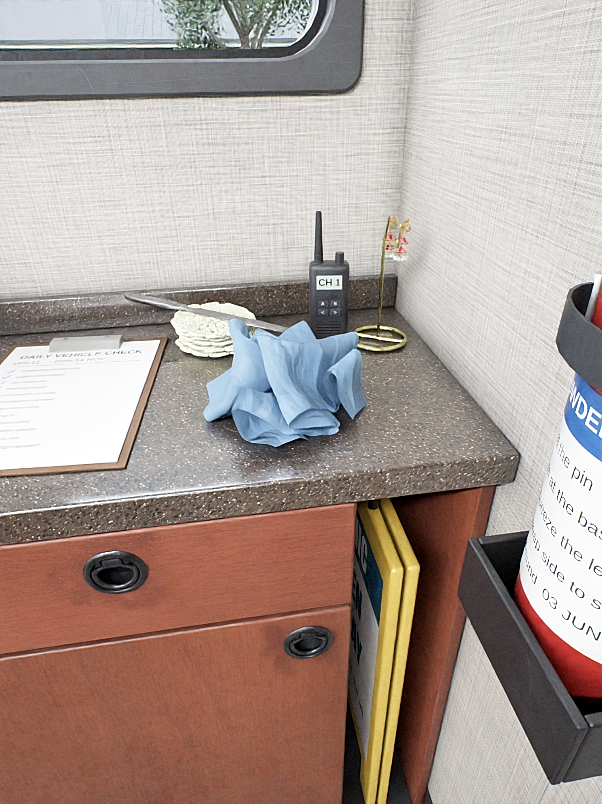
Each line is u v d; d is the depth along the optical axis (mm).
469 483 547
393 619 712
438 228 694
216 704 696
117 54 701
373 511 754
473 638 708
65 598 552
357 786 1051
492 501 615
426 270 749
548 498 289
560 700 274
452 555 699
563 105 426
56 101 692
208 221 800
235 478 510
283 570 583
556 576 287
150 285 836
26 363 722
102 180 748
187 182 767
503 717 640
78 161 731
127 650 611
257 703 710
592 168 400
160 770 759
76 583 544
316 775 843
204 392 656
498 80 518
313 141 766
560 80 427
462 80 590
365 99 749
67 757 705
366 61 725
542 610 304
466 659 739
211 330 741
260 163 770
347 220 832
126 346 765
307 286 856
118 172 746
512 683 325
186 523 529
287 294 858
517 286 519
